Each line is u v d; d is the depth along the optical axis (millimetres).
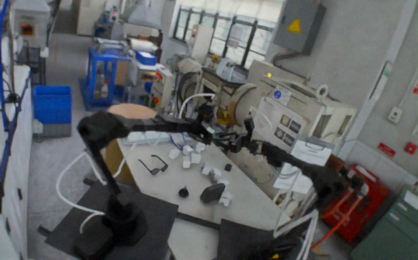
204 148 1438
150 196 935
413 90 1619
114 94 3457
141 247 707
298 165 664
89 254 575
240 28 3527
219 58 1797
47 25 2797
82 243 598
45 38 2638
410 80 1636
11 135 994
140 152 1243
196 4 4430
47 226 1343
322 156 1075
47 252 1185
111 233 664
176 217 901
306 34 2324
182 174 1174
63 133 2267
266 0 2979
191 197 1037
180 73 2347
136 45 3315
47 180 1698
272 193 1225
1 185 704
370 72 1651
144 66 2921
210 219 944
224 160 1410
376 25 1560
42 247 1199
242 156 1414
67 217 713
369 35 1621
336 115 1125
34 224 1314
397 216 1415
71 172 1877
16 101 1165
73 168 1929
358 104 1759
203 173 1223
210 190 989
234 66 3625
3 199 757
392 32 1461
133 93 3027
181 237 821
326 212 2136
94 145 507
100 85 3306
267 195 1255
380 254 1495
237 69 3481
